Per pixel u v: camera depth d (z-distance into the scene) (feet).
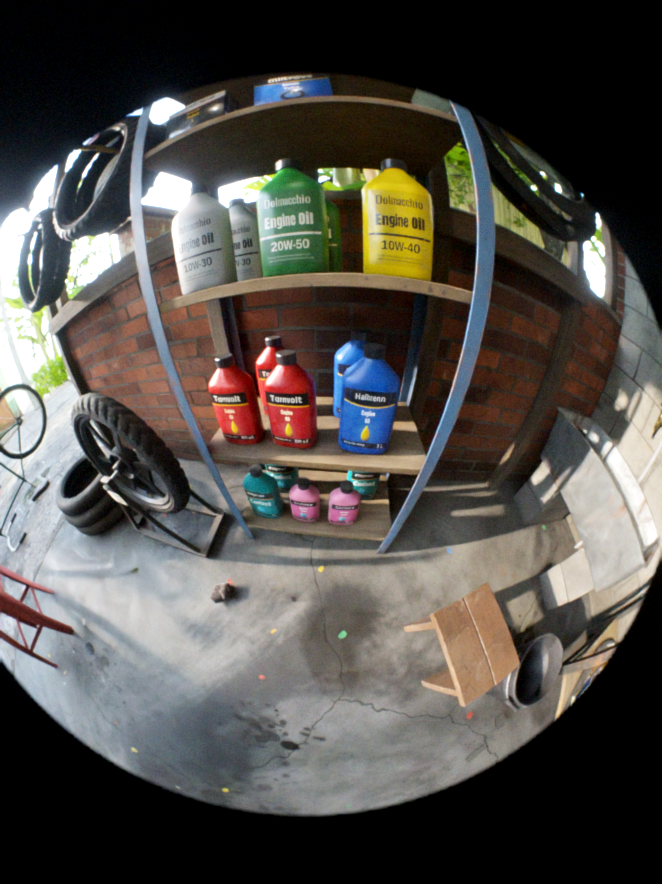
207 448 1.640
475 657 0.792
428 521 2.752
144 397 3.103
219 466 3.854
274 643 1.734
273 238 0.754
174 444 3.784
